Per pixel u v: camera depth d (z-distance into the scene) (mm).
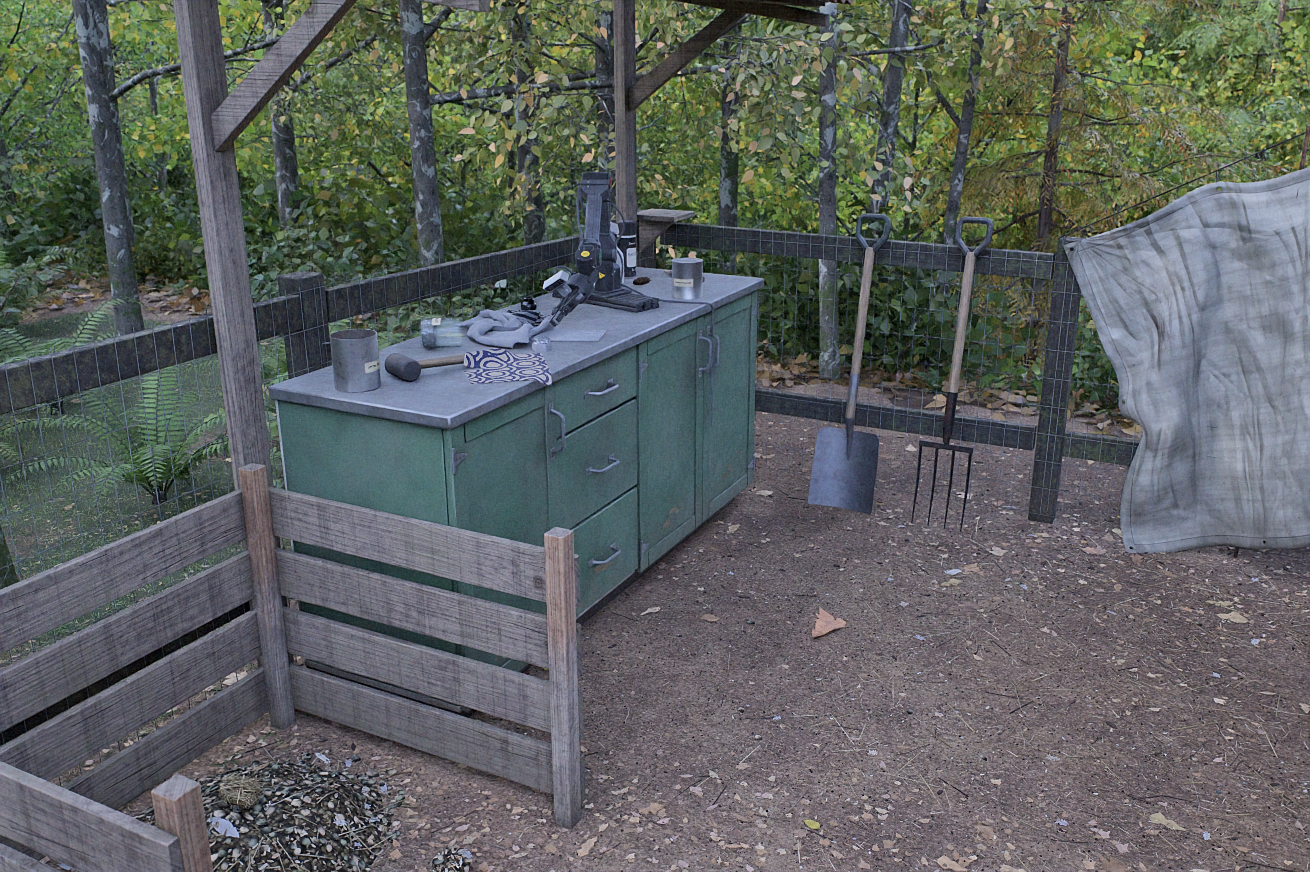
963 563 3842
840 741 2859
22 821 1675
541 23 9604
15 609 2260
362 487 2776
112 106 8685
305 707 2925
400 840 2509
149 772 2615
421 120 6963
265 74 2447
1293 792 2653
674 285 3761
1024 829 2533
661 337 3475
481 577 2514
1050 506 4143
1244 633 3375
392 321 5707
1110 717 2955
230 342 2699
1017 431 4124
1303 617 3467
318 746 2851
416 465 2673
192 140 2565
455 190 8151
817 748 2831
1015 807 2607
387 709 2781
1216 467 3838
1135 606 3542
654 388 3496
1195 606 3533
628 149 4237
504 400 2744
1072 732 2891
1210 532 3880
